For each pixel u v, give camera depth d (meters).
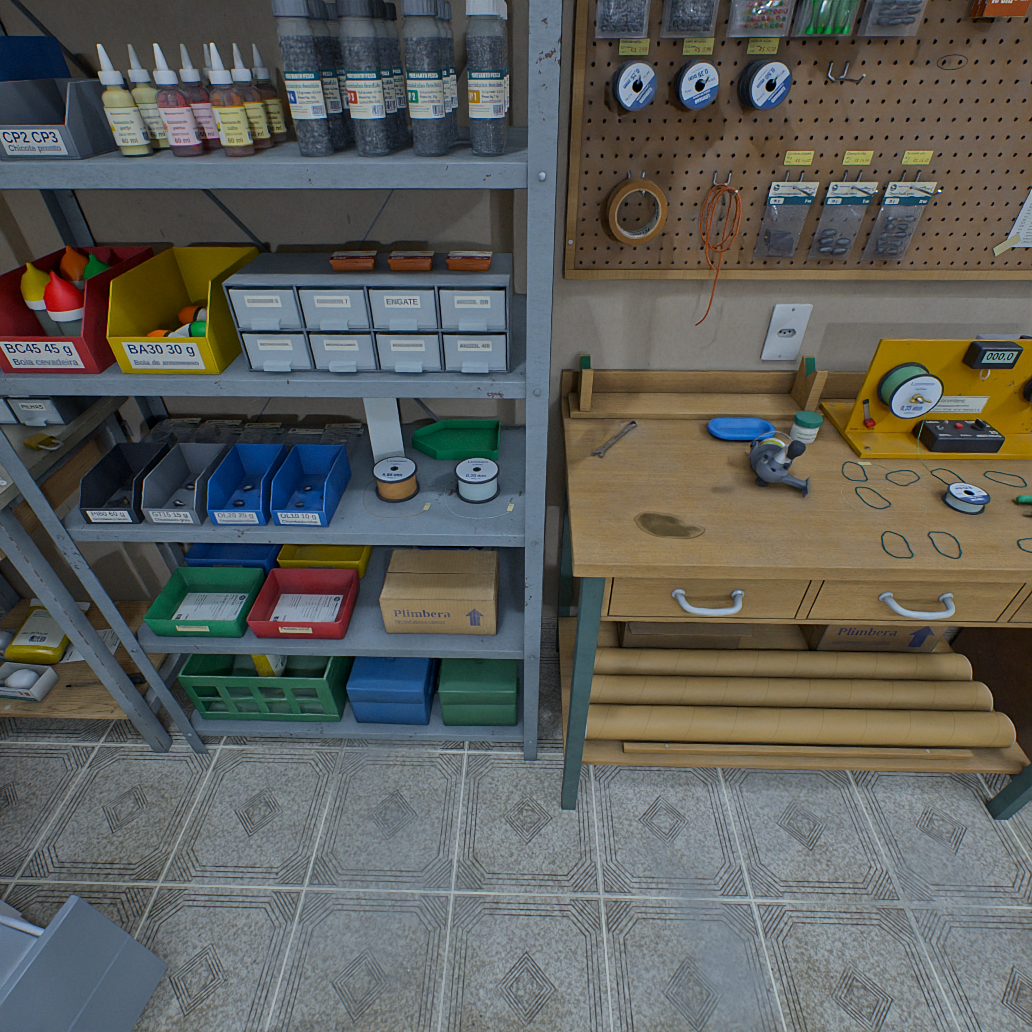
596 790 1.473
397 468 1.129
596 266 1.121
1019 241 1.073
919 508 0.976
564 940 1.227
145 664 1.312
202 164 0.694
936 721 1.346
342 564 1.397
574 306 1.192
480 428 1.336
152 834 1.397
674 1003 1.146
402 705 1.441
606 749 1.378
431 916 1.262
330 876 1.324
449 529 1.064
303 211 1.093
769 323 1.201
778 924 1.247
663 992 1.159
